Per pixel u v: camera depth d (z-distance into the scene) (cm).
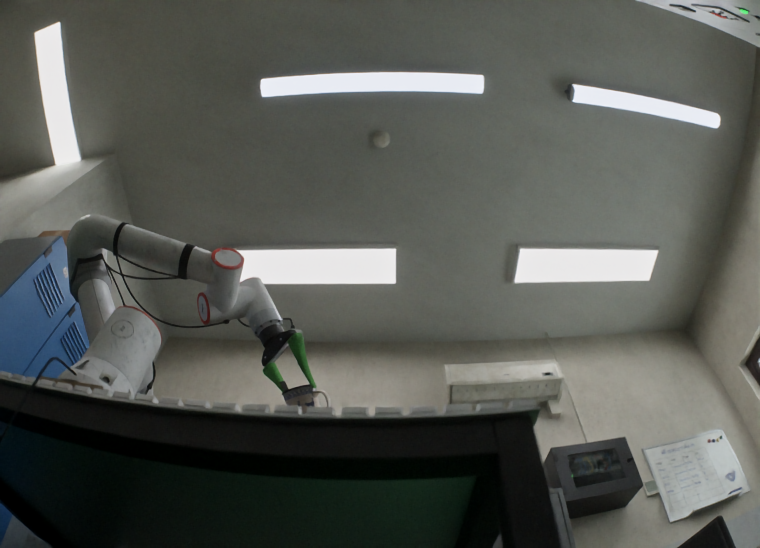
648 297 308.4
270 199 271.8
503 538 38.0
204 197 270.9
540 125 241.6
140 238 91.2
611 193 262.8
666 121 231.8
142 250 91.1
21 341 121.7
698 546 128.6
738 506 171.6
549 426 256.5
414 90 228.1
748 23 75.9
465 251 289.8
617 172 254.5
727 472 195.1
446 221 278.3
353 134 249.0
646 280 294.6
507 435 45.5
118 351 62.7
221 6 205.1
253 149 253.8
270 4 206.2
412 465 44.8
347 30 215.6
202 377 299.4
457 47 219.3
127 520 73.7
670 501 190.7
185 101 235.8
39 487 73.2
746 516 163.1
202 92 233.3
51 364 139.2
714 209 263.2
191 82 229.5
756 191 224.4
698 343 304.0
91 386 52.2
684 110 218.1
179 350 323.4
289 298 312.9
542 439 248.3
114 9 198.6
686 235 276.8
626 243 282.8
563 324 322.9
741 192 242.9
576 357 308.9
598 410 262.9
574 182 260.3
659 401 261.2
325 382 298.2
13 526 125.2
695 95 218.9
